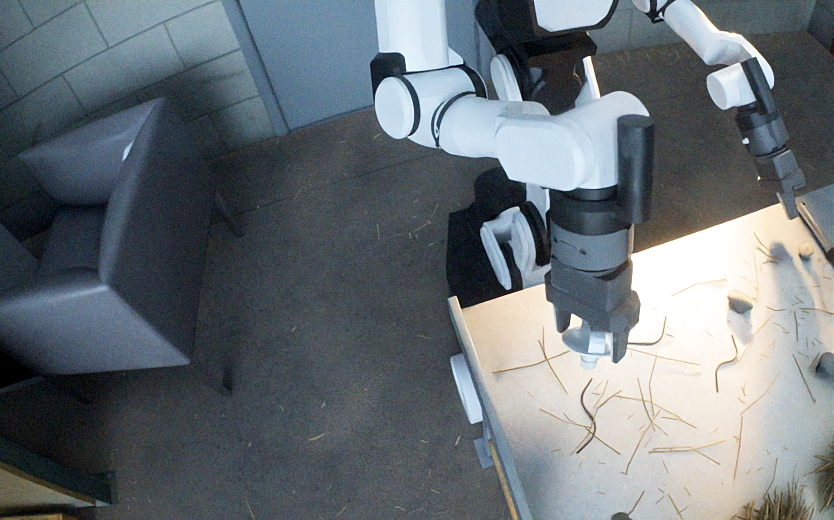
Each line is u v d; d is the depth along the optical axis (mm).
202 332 1805
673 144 2010
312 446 1541
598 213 472
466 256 1635
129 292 1136
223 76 1968
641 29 2286
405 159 2122
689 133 2035
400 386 1616
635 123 415
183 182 1482
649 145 417
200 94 1999
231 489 1485
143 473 1531
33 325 1144
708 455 648
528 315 809
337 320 1767
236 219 2072
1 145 1766
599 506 640
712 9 2235
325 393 1632
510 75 877
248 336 1774
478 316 820
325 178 2123
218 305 1859
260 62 1972
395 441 1524
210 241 2029
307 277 1875
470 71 661
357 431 1553
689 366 725
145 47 1728
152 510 1458
